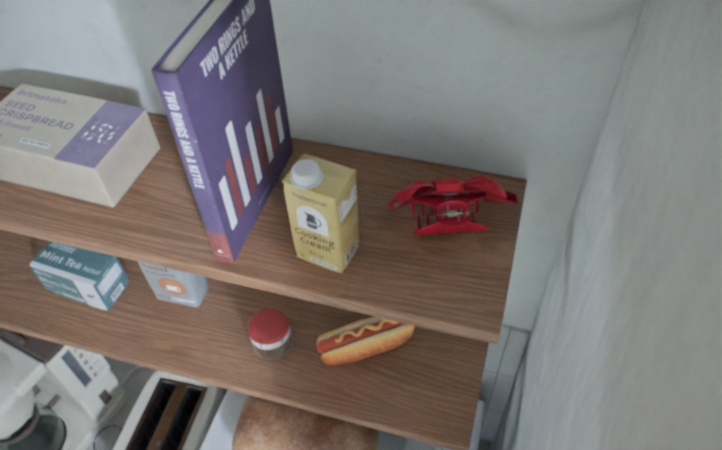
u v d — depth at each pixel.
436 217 0.717
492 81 0.674
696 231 0.285
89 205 0.752
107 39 0.788
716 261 0.253
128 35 0.773
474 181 0.659
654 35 0.481
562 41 0.617
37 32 0.814
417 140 0.768
